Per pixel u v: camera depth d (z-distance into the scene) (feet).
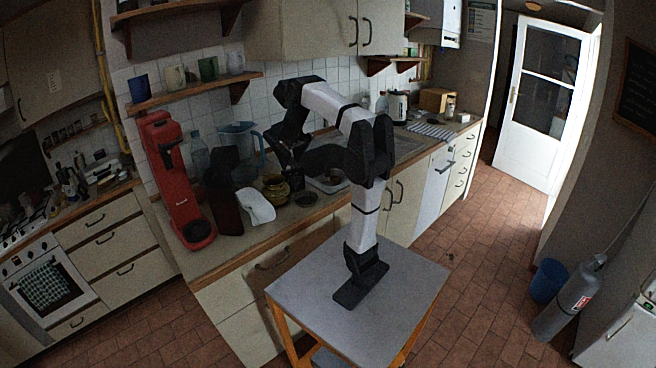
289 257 3.180
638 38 1.614
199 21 2.737
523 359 3.758
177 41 2.682
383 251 2.761
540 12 8.325
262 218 2.959
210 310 2.599
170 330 4.628
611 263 3.461
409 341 3.409
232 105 3.699
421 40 5.584
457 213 7.758
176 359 4.102
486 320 4.685
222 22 2.911
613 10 1.796
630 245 2.821
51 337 3.347
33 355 2.760
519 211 7.701
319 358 3.410
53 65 2.458
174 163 2.456
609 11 2.067
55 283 3.095
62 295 3.246
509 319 4.593
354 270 2.185
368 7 3.253
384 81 5.896
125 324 4.551
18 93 2.069
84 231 3.556
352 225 2.050
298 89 1.854
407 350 3.559
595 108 3.466
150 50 2.490
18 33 1.510
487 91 6.139
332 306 2.228
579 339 3.336
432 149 4.676
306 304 2.249
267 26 2.782
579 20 6.415
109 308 4.398
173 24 2.520
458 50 6.182
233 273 2.635
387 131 1.604
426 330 4.700
